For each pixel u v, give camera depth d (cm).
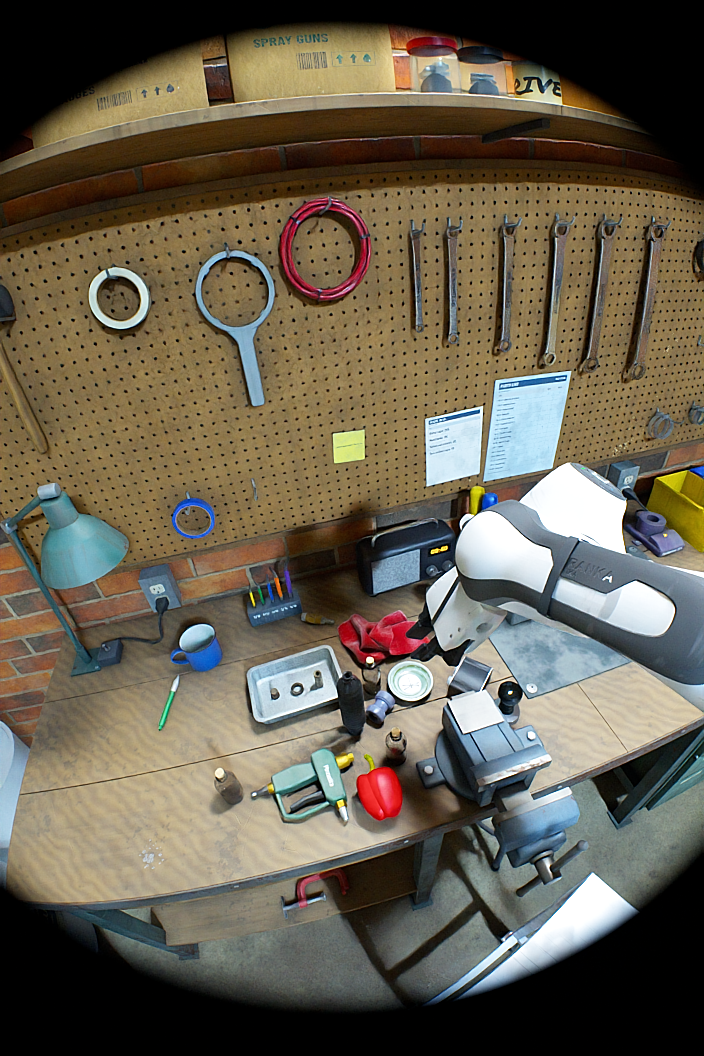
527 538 34.2
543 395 105.8
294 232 73.1
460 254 83.5
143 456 91.9
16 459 85.4
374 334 88.9
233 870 66.3
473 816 70.3
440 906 122.0
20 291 69.5
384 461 106.3
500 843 57.2
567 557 29.9
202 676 100.3
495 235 82.7
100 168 60.2
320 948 115.3
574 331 98.2
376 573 108.7
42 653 118.4
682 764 106.5
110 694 98.0
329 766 77.1
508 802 64.0
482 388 101.3
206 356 83.8
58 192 64.6
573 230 84.9
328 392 93.5
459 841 137.7
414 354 93.1
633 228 86.7
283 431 96.1
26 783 80.3
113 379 82.0
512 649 96.7
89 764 83.7
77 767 83.2
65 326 74.7
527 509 37.1
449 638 56.8
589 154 78.4
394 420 103.7
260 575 120.5
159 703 95.1
